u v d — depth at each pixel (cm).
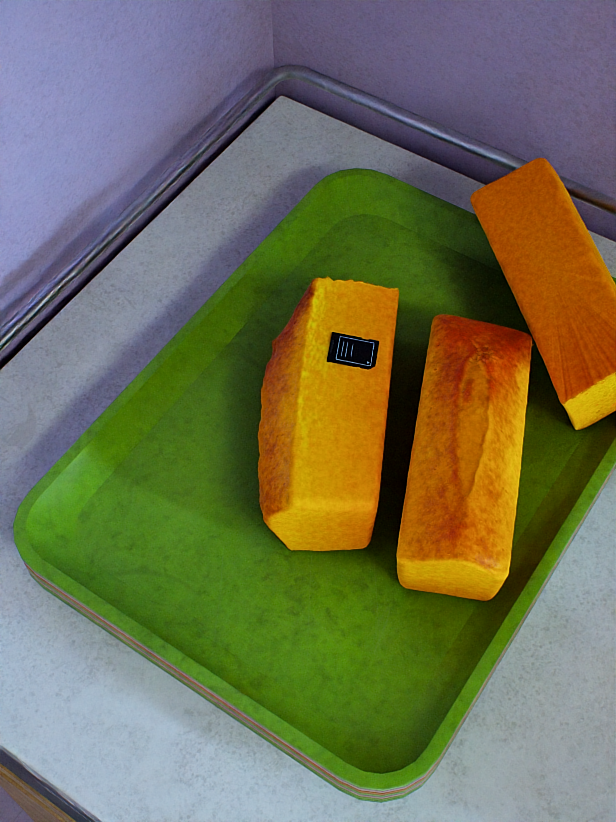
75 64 75.4
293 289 82.0
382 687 64.5
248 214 90.6
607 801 63.4
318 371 69.4
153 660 66.3
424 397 68.7
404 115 88.1
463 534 62.0
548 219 73.8
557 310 71.4
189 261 87.7
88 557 69.6
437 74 88.3
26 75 71.7
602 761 64.8
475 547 61.9
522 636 69.3
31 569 68.1
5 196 75.6
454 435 65.3
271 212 90.7
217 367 78.0
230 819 63.2
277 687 64.5
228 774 64.6
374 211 86.4
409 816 63.1
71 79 75.8
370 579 68.4
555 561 67.2
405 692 64.3
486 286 81.9
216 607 67.5
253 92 89.8
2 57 69.0
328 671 65.1
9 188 75.6
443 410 66.9
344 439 66.8
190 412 75.8
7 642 69.5
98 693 67.5
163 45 83.1
